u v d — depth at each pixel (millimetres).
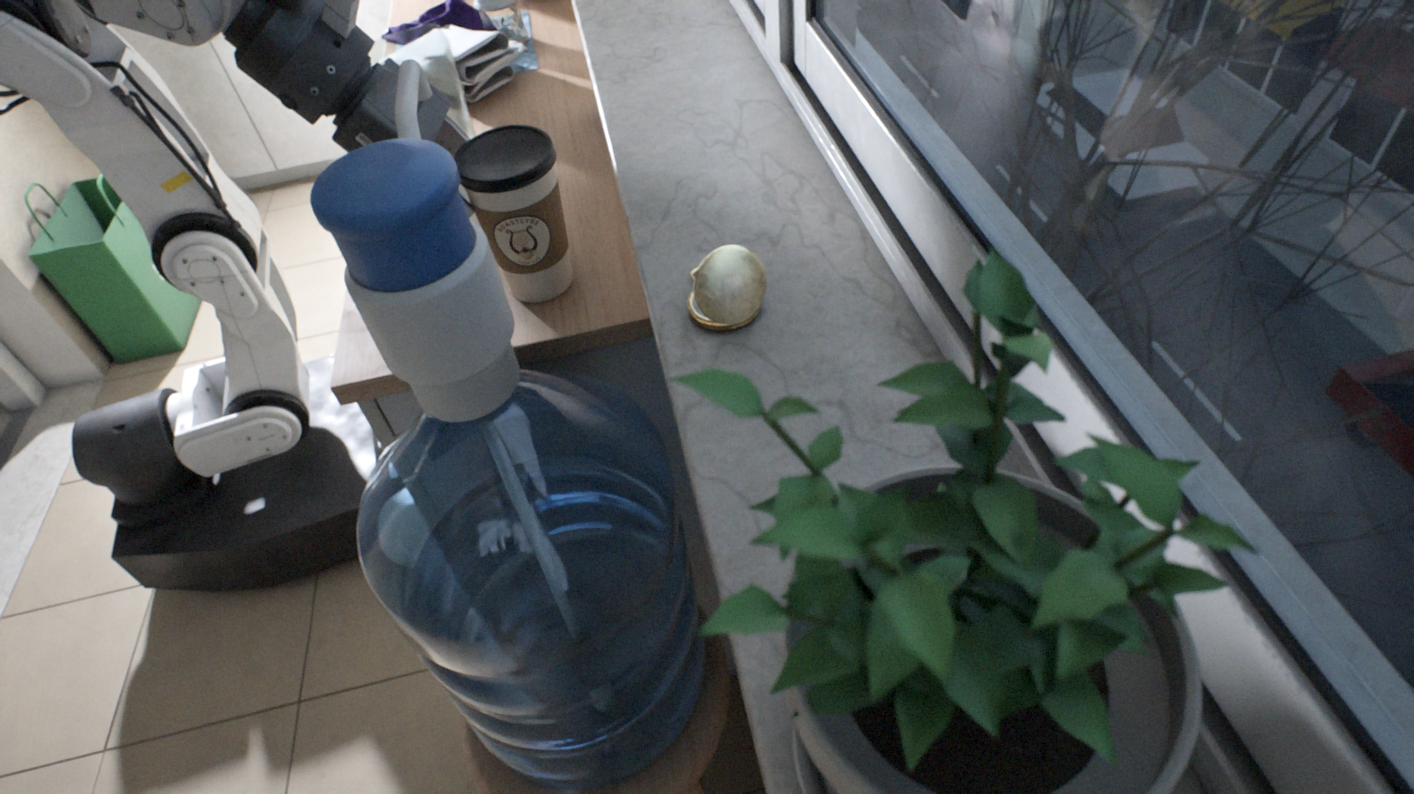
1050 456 427
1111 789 247
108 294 1950
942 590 189
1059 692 239
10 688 1483
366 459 1552
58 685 1478
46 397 2021
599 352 812
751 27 823
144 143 1120
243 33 620
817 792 323
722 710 879
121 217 1949
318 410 1656
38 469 1852
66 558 1676
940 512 257
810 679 225
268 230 2454
